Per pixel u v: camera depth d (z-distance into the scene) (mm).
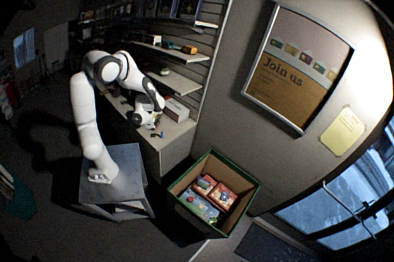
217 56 825
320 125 621
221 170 1361
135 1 816
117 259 857
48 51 2089
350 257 564
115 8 931
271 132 865
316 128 646
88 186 629
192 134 1337
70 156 1464
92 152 443
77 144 1633
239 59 751
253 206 1384
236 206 1294
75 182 1264
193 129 1284
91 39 1764
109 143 1826
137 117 709
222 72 869
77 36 2851
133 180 753
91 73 337
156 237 1174
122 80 499
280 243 1279
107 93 1283
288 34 497
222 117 1065
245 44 675
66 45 2655
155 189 1565
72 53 2279
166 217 1363
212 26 645
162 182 1463
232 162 1245
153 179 1649
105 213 828
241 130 1015
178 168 1615
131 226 1181
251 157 1078
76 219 968
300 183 877
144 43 882
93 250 813
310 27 397
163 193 1556
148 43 861
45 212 771
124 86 542
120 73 432
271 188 1095
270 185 1087
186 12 687
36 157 1152
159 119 1174
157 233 1209
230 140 1131
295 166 851
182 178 1089
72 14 1972
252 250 1212
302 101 639
